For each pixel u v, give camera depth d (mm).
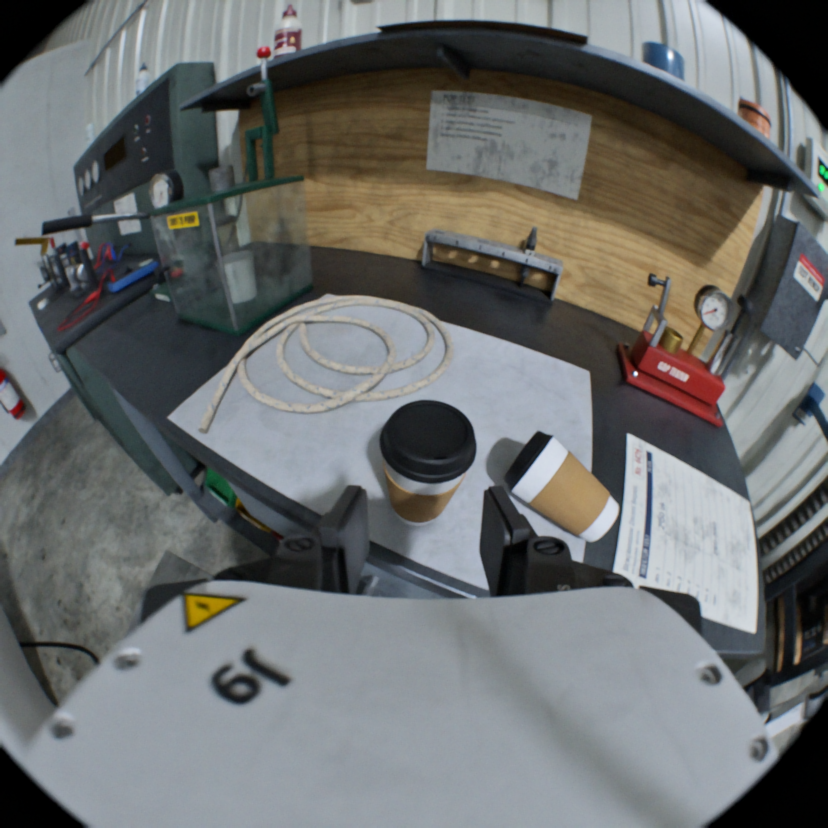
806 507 281
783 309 267
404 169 592
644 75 147
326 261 732
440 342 469
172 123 522
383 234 733
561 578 60
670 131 263
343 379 400
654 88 166
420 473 188
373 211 698
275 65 318
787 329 278
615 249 505
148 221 862
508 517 89
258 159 688
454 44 254
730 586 184
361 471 304
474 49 262
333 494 285
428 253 684
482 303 587
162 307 577
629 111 286
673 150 289
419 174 589
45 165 607
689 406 390
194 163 670
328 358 430
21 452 1172
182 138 572
